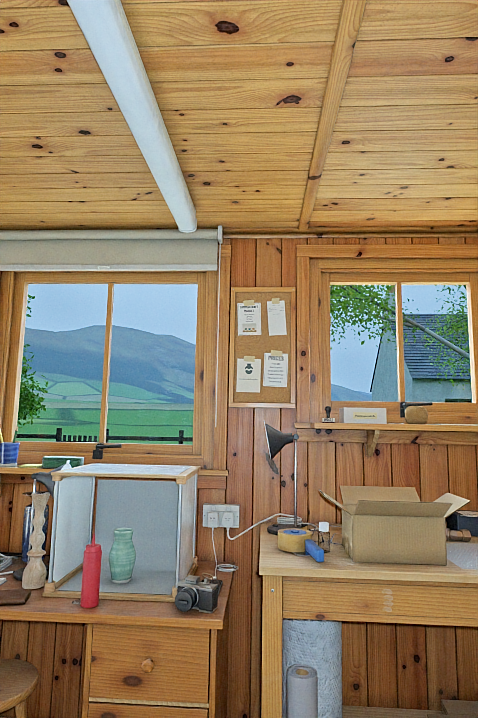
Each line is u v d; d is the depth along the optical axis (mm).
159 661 1369
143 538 1850
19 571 1705
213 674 1361
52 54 1056
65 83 1153
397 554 1374
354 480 1963
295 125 1315
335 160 1502
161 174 1414
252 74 1111
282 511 1962
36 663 1934
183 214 1722
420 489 1946
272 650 1315
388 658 1860
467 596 1314
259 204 1849
